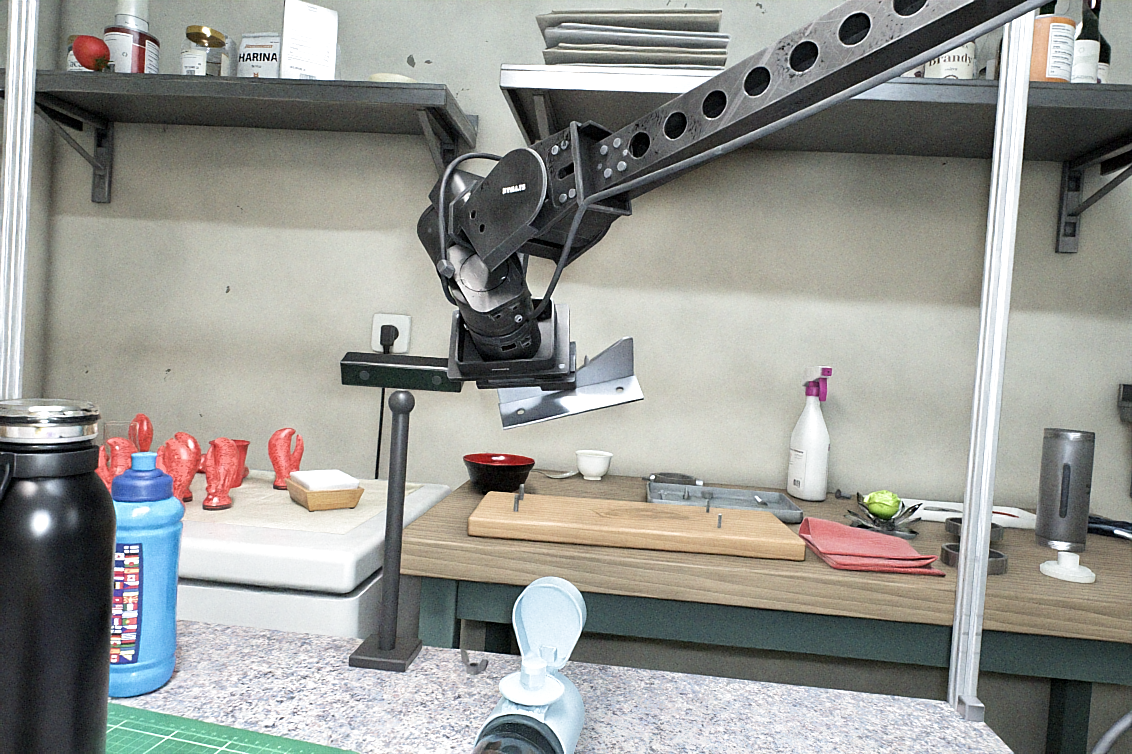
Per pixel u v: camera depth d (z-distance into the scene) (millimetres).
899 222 1503
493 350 579
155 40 1464
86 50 1346
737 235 1532
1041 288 1482
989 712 1512
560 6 1552
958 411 1502
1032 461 1492
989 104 1123
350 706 644
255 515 1116
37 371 1658
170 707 621
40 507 367
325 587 952
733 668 1556
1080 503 1117
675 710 677
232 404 1638
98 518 390
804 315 1524
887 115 1275
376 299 1603
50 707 372
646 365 1555
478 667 723
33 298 1632
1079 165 1426
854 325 1516
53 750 375
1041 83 1115
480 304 514
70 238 1662
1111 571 1011
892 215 1504
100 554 391
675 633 957
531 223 480
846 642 939
